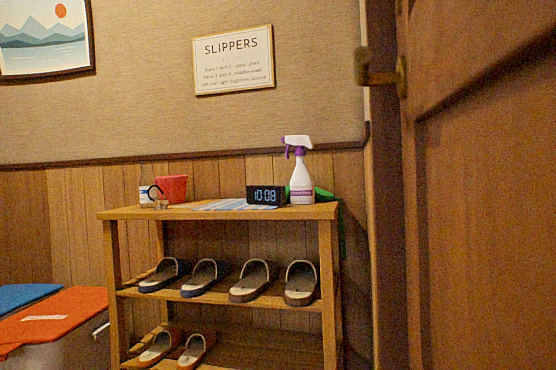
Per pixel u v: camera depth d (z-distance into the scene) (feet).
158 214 2.908
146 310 4.180
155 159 4.019
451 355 0.892
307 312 3.583
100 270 4.365
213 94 3.822
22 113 4.668
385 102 1.441
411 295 1.294
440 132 0.900
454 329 0.840
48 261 4.618
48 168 4.553
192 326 3.837
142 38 4.064
